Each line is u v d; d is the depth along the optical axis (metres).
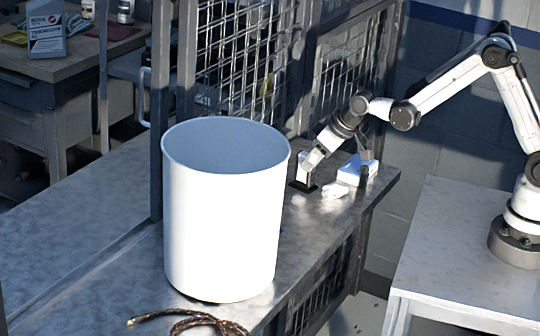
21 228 1.571
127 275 1.467
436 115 2.670
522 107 1.464
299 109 2.037
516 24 2.404
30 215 1.618
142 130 3.265
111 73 2.726
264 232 1.375
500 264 1.553
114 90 3.076
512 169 2.605
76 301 1.382
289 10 1.880
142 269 1.489
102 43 2.687
